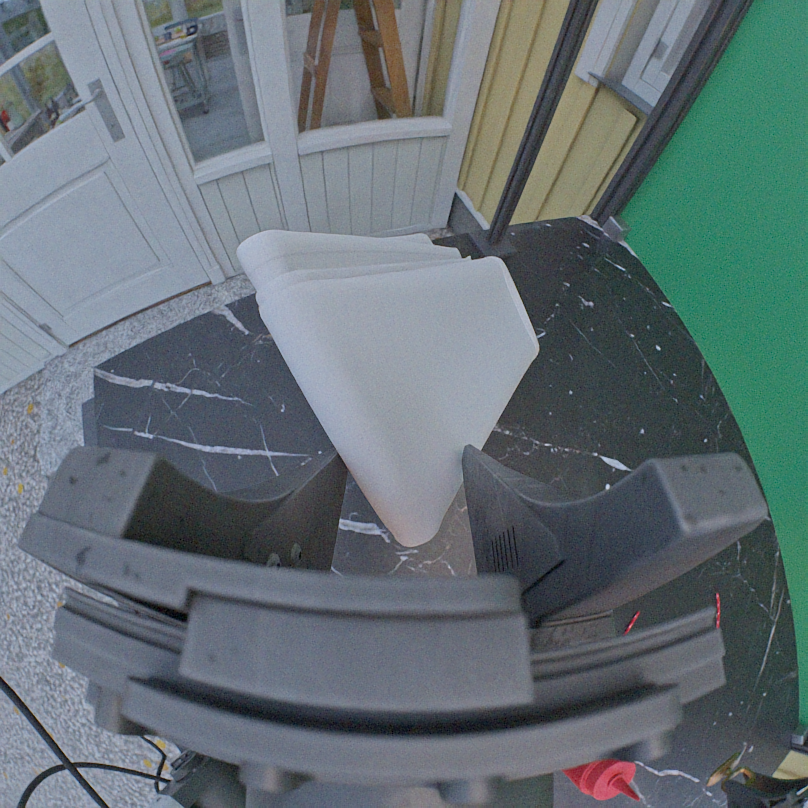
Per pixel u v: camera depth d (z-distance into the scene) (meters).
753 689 0.292
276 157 0.985
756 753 0.230
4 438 1.082
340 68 1.116
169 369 0.416
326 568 0.114
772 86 0.159
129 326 1.297
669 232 0.474
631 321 0.507
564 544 0.056
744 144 0.258
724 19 0.135
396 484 0.126
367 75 1.191
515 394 0.442
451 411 0.162
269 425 0.404
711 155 0.320
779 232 0.276
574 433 0.431
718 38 0.166
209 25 2.519
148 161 0.764
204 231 1.138
